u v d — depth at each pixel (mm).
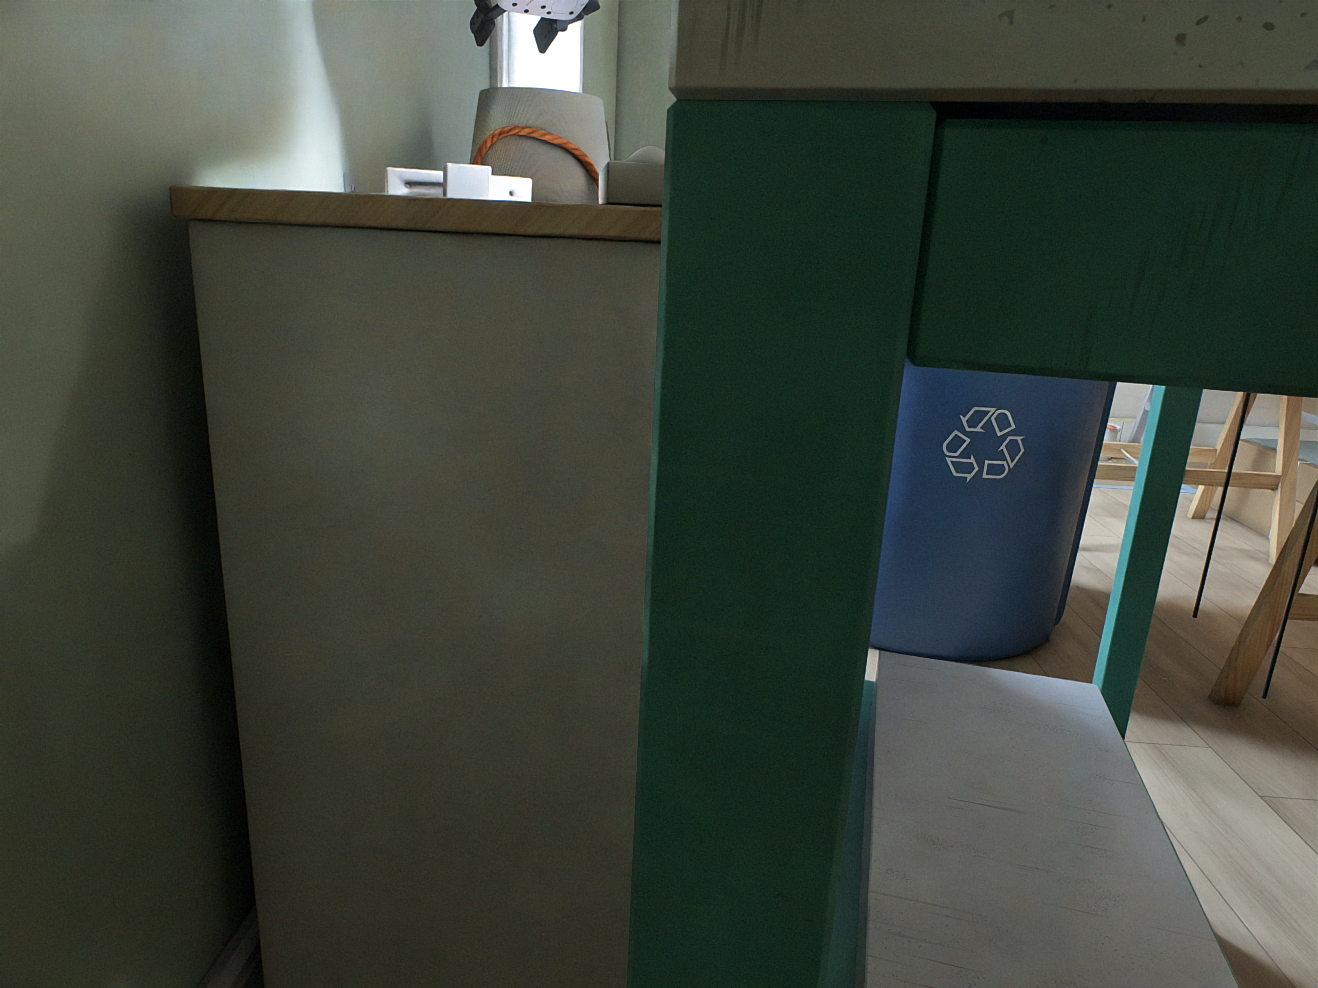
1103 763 809
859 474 133
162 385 651
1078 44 112
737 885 159
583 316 612
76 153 548
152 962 682
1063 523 1668
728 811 155
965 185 121
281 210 592
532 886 751
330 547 672
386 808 737
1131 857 683
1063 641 1813
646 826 161
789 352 131
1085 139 116
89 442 576
